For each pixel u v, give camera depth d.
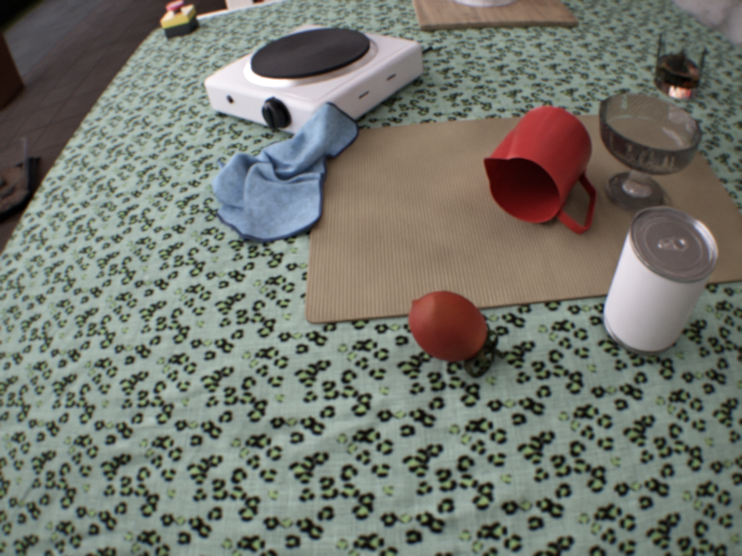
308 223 0.609
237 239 0.623
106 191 0.735
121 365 0.519
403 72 0.779
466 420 0.444
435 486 0.408
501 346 0.488
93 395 0.497
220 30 1.125
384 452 0.433
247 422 0.464
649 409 0.424
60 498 0.421
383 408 0.460
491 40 0.918
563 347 0.478
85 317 0.570
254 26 1.105
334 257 0.579
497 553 0.366
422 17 0.988
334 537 0.389
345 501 0.408
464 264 0.552
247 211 0.621
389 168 0.671
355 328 0.520
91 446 0.458
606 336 0.479
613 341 0.475
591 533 0.364
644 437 0.408
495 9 0.996
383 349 0.500
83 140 0.865
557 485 0.394
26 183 2.069
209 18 1.208
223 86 0.766
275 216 0.632
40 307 0.591
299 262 0.586
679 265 0.385
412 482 0.413
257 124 0.793
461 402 0.455
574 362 0.466
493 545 0.370
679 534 0.347
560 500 0.386
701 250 0.391
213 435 0.458
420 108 0.769
